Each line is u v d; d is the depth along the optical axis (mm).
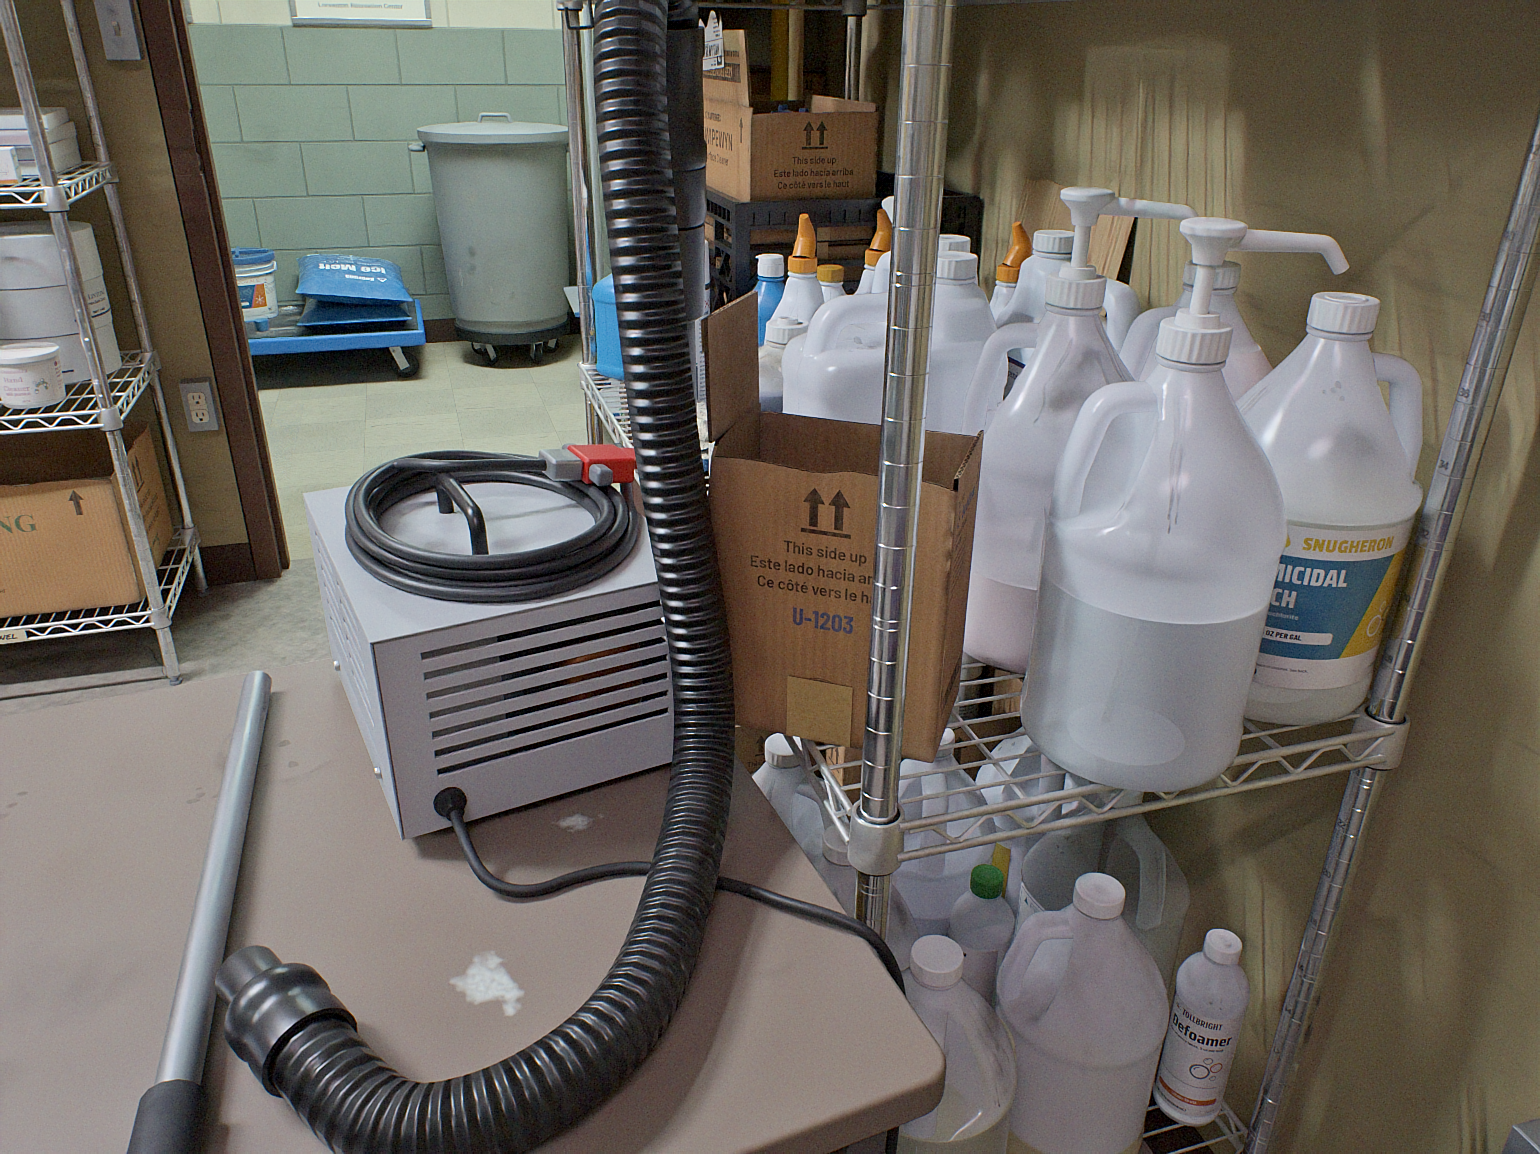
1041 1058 991
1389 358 783
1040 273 1102
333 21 4223
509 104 4535
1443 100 810
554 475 879
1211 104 1039
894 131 1701
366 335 4147
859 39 1667
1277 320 992
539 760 793
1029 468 827
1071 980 975
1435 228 829
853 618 764
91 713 924
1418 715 897
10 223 2176
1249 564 689
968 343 951
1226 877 1154
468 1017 643
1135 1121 1024
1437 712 879
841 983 670
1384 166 865
